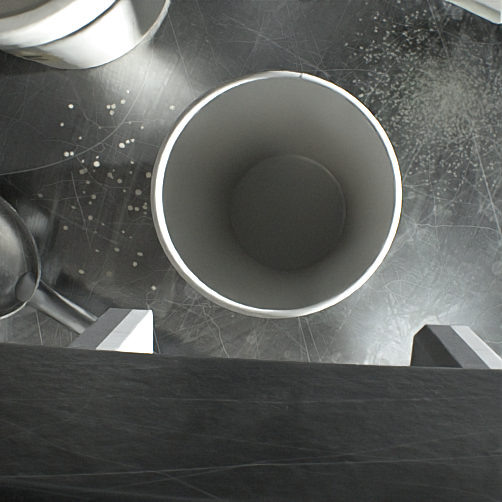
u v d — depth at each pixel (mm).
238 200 344
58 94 360
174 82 354
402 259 342
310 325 346
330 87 237
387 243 235
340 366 61
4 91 363
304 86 243
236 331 350
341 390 56
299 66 348
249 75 240
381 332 343
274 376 59
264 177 343
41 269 360
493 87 338
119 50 344
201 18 353
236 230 344
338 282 253
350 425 51
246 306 240
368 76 344
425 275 341
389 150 235
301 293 266
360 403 54
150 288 354
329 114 261
